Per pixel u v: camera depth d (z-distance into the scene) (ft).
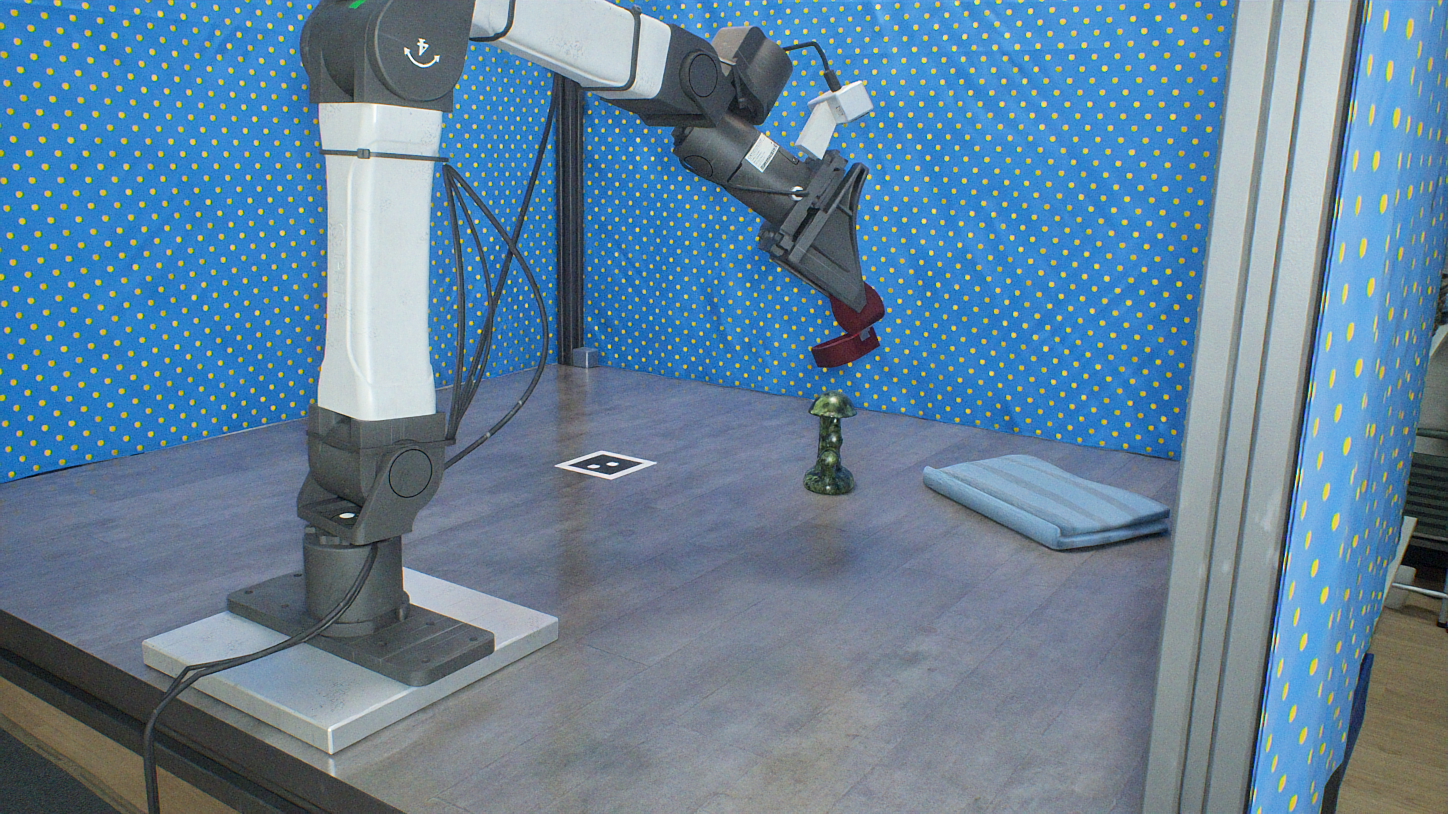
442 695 2.314
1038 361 4.489
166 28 3.887
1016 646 2.629
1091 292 4.316
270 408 4.452
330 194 2.342
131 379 3.955
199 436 4.206
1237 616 1.106
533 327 5.645
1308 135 1.002
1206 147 4.017
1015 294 4.481
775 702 2.339
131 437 3.986
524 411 4.766
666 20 5.192
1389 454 2.020
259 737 2.156
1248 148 1.031
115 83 3.764
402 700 2.224
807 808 1.968
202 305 4.145
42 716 7.368
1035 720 2.291
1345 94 0.991
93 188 3.759
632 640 2.612
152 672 2.403
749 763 2.107
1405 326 1.945
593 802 1.971
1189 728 1.168
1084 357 4.373
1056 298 4.409
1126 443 4.360
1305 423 1.076
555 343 5.786
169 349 4.052
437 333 5.115
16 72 3.530
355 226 2.287
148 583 2.872
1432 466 9.069
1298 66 1.017
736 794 2.006
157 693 2.341
